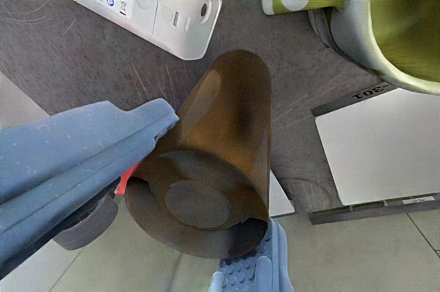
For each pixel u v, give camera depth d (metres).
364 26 0.063
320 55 0.156
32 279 0.627
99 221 0.118
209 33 0.150
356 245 0.727
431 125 0.154
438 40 0.103
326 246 0.775
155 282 0.966
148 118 0.057
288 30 0.151
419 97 0.145
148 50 0.181
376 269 0.649
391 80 0.071
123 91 0.211
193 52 0.147
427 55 0.097
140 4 0.119
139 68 0.192
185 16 0.121
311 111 0.179
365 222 0.769
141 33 0.129
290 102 0.182
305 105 0.181
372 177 0.191
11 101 0.728
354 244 0.732
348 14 0.067
